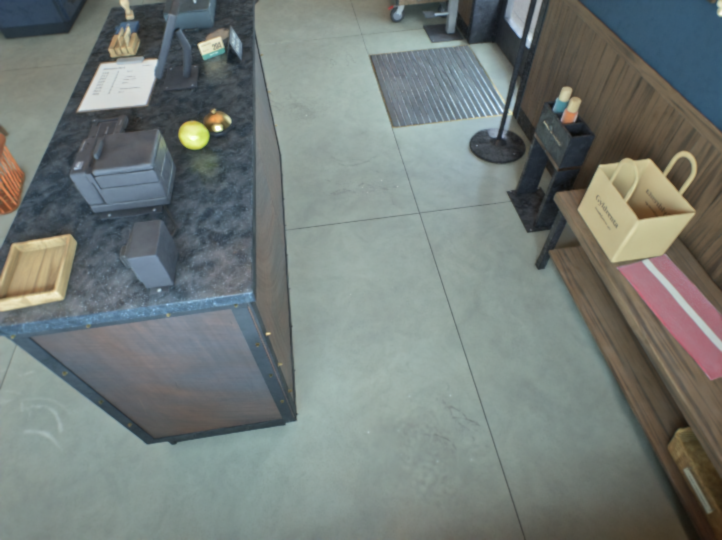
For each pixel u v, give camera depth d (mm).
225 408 1474
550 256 2043
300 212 2458
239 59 1604
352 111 3040
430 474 1614
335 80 3293
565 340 1928
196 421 1522
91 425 1763
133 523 1547
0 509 1587
